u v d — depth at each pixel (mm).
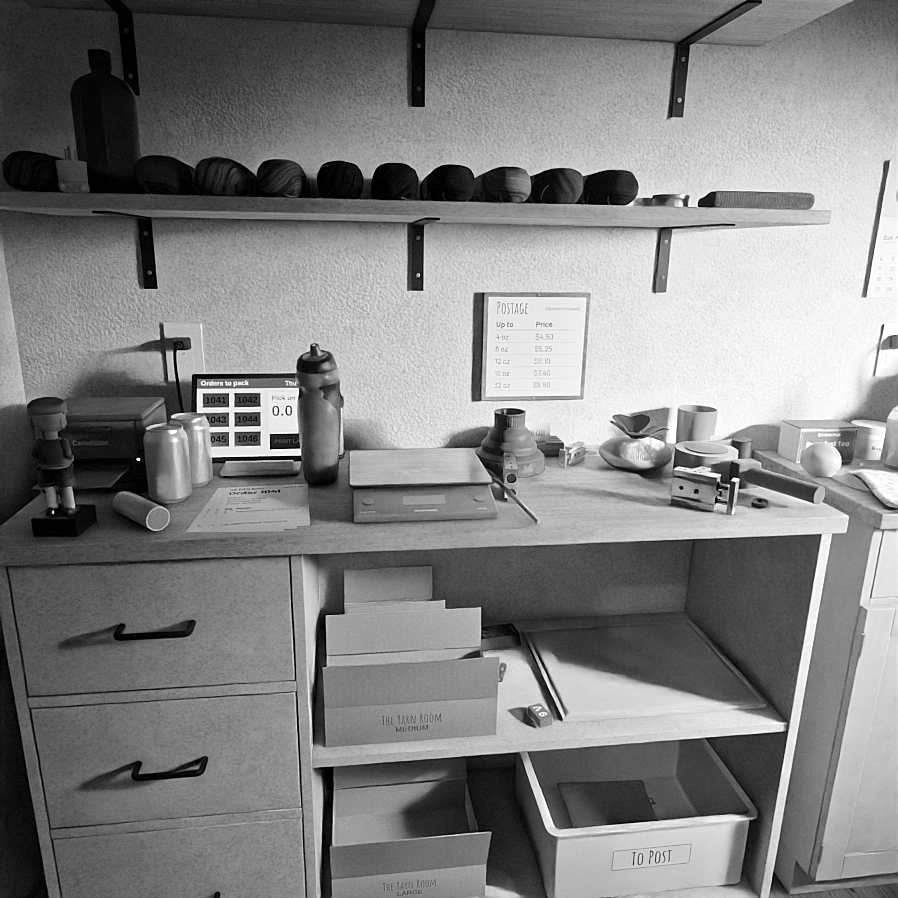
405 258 1392
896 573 1279
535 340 1456
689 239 1455
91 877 1168
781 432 1550
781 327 1533
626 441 1370
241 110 1285
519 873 1426
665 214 1136
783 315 1526
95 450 1169
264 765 1153
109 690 1082
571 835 1304
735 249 1473
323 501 1175
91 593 1037
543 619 1619
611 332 1487
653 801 1610
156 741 1116
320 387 1202
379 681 1168
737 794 1411
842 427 1494
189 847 1177
